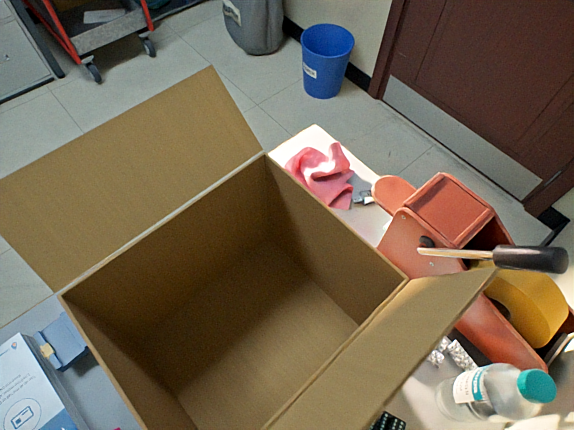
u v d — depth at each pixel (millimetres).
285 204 555
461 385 498
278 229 649
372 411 249
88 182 409
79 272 409
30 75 1952
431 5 1510
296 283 670
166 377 587
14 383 549
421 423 568
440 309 306
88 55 1949
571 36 1204
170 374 589
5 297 1453
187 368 594
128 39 2255
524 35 1307
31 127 1888
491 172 1749
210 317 636
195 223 496
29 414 530
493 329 552
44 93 2010
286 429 315
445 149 1885
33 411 532
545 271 372
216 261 624
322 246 545
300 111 1992
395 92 1922
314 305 651
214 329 626
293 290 663
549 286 510
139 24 2007
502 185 1744
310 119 1964
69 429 522
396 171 1808
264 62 2182
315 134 853
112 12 2089
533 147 1522
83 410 565
